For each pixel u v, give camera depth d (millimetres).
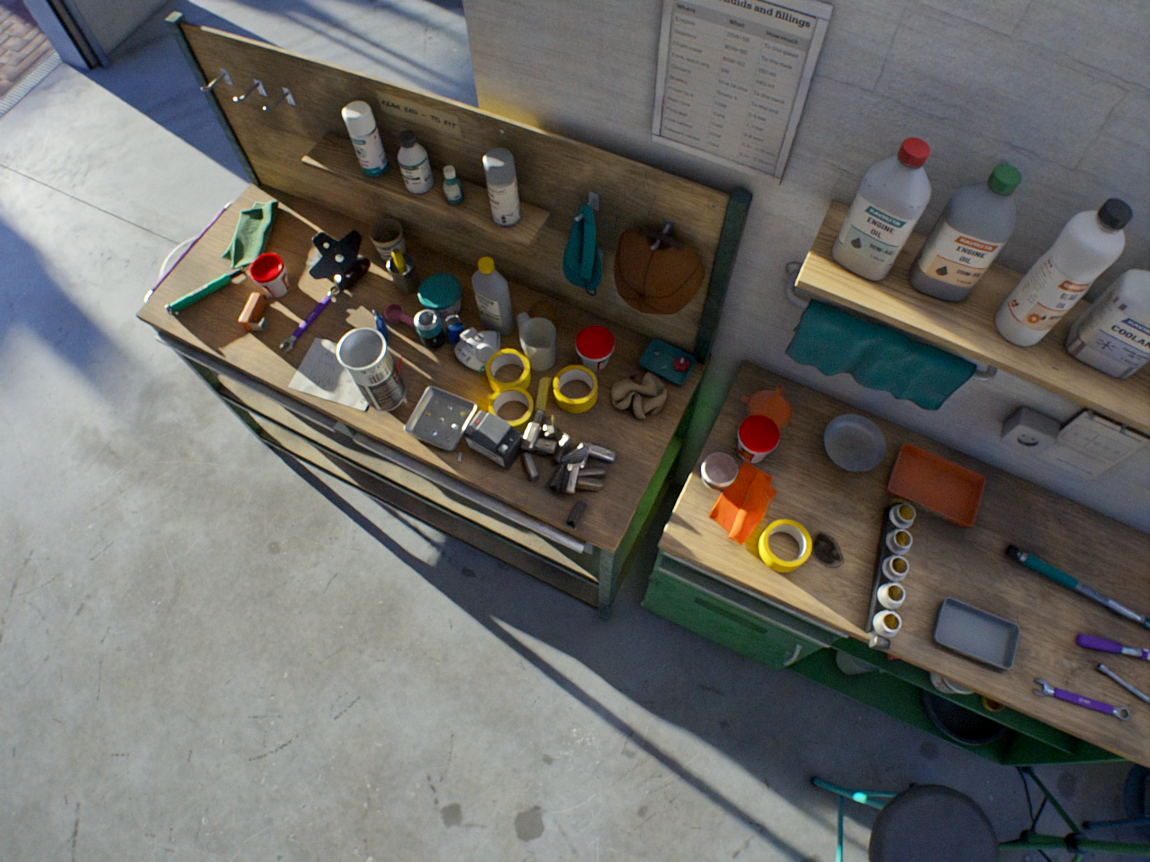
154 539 2426
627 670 2234
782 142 1120
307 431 2114
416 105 1408
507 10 1152
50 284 2927
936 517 1521
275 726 2160
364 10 3695
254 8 3743
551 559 1954
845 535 1507
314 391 1691
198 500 2489
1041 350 1050
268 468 2541
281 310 1795
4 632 2274
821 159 1123
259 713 2177
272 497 2493
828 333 1349
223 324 1780
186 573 2373
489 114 1343
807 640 1712
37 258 2994
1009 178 886
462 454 1619
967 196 937
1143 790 1877
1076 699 1338
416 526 2445
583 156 1322
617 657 2252
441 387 1693
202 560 2393
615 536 1533
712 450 1595
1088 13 752
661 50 1073
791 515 1528
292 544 2418
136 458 2562
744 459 1573
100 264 2966
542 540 1965
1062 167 930
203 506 2479
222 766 2105
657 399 1623
